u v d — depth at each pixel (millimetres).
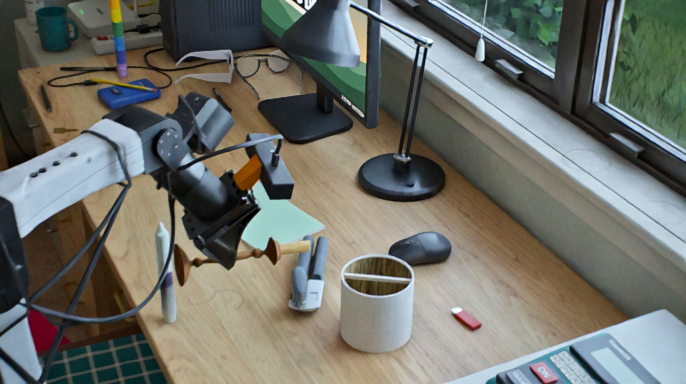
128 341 1940
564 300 1597
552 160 1635
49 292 2835
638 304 1560
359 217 1807
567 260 1711
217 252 1324
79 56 2494
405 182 1878
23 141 3488
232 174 1314
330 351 1483
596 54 1668
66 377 1844
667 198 1533
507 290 1619
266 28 2271
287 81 2316
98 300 2236
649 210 1502
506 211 1856
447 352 1484
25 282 1047
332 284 1629
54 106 2191
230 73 2280
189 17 2349
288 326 1534
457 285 1630
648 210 1502
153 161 1159
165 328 1527
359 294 1434
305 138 2047
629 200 1527
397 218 1806
